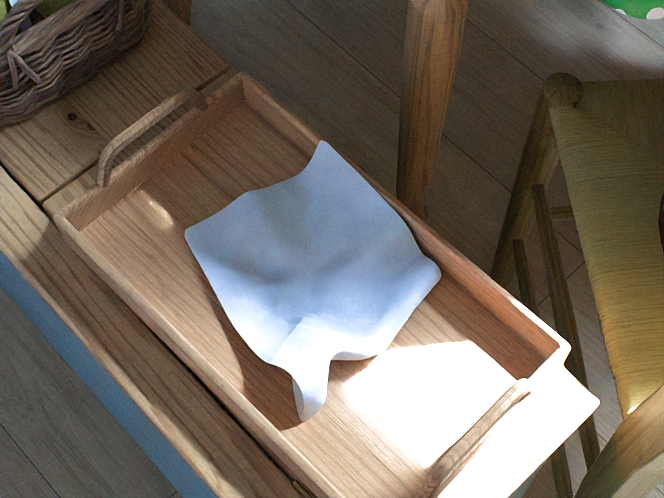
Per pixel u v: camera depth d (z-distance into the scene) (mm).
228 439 893
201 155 1022
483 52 1654
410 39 1093
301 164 1017
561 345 886
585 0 1705
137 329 941
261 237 966
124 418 1185
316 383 860
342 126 1587
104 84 1070
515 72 1636
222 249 971
